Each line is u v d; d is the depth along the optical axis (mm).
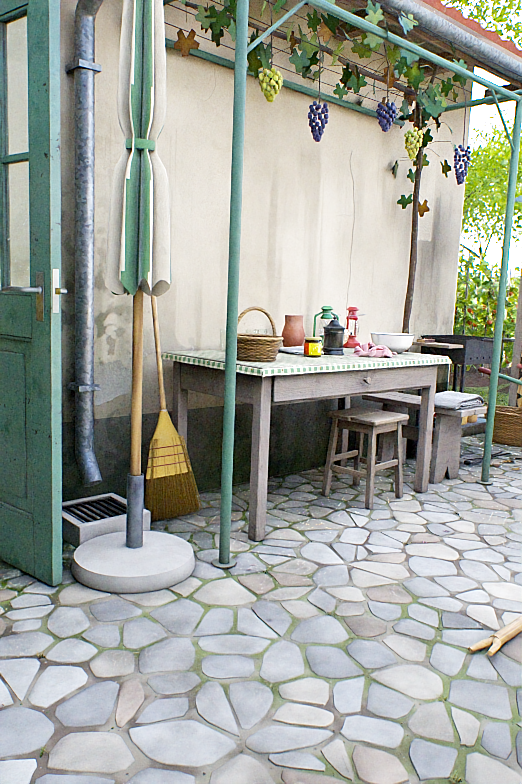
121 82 2188
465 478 3880
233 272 2329
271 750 1488
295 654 1895
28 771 1394
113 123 2807
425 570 2522
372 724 1592
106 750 1467
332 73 3637
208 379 2919
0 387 2343
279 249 3549
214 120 3153
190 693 1696
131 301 2982
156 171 2244
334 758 1470
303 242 3663
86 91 2597
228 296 2348
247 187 3343
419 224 4361
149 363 3091
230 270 2332
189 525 2912
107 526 2645
